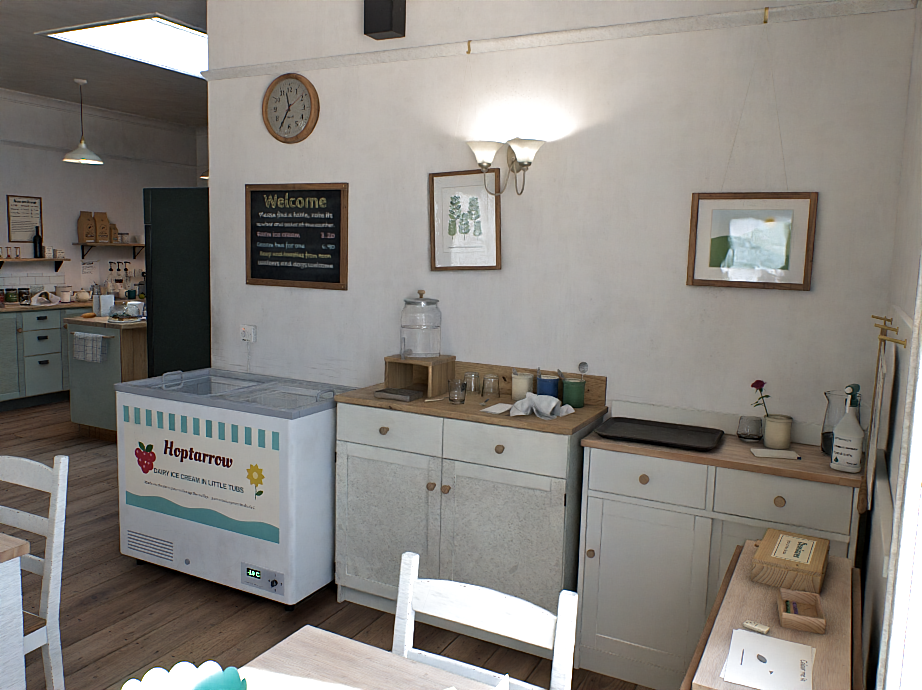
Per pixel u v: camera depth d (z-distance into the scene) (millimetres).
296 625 3020
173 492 3306
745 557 1960
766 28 2614
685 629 2567
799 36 2596
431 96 3269
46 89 6692
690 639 2558
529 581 2781
